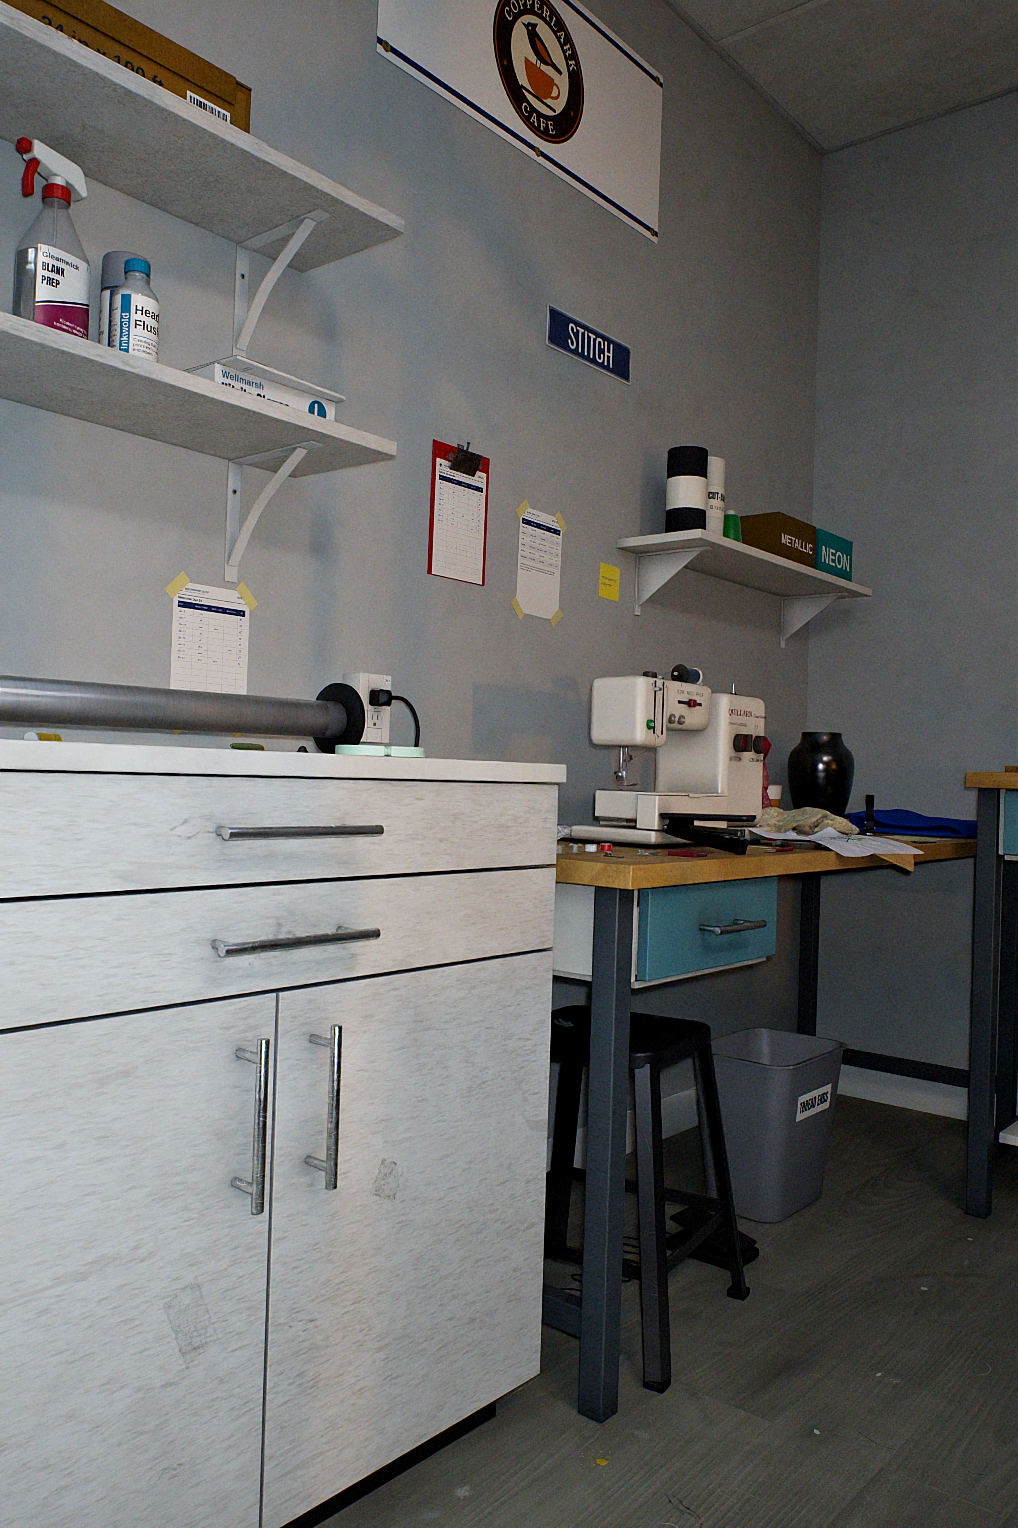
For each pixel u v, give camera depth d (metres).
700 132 2.861
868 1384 1.671
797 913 3.332
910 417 3.185
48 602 1.585
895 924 3.169
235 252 1.811
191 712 1.408
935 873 3.103
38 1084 0.994
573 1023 1.903
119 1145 1.054
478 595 2.260
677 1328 1.826
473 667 2.252
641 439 2.683
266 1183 1.183
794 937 3.320
